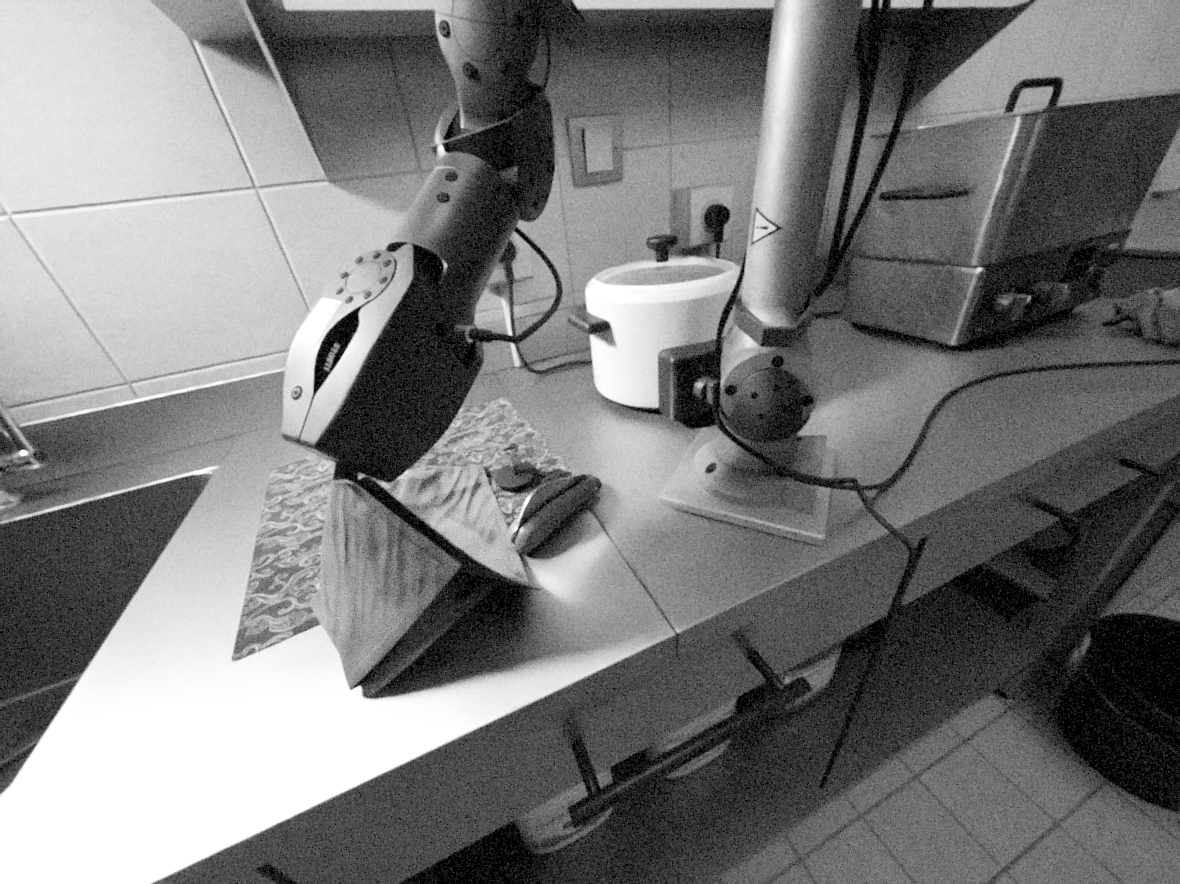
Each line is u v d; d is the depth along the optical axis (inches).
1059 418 17.19
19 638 21.79
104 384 22.00
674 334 18.61
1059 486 18.45
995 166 19.32
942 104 34.07
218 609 13.45
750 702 35.57
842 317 28.51
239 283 22.28
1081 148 19.54
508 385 26.76
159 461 23.03
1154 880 29.62
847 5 8.67
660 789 31.20
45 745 10.33
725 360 13.13
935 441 16.80
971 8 26.93
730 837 28.53
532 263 27.44
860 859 32.10
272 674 11.28
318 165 20.72
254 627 12.65
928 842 32.47
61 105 17.58
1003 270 21.16
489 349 28.36
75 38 16.99
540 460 18.78
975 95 34.91
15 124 17.36
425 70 21.39
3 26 16.25
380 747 9.44
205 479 21.79
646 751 32.30
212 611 13.41
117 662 12.16
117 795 9.21
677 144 27.62
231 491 19.52
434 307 10.04
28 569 20.62
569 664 10.60
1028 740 37.20
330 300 9.58
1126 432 17.29
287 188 21.36
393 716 9.99
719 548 13.30
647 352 19.26
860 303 27.02
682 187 28.99
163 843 8.38
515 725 10.02
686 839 28.69
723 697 14.85
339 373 8.71
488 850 29.35
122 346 21.61
